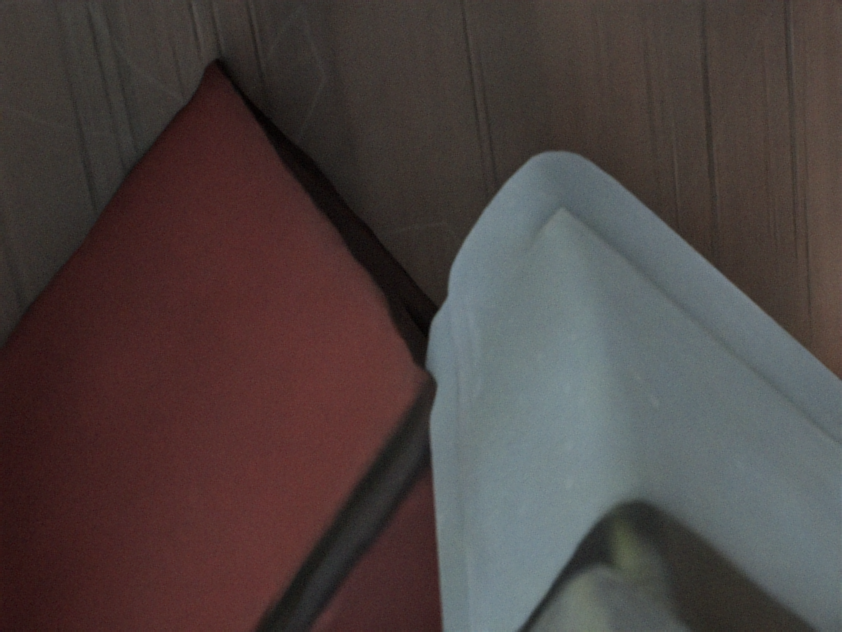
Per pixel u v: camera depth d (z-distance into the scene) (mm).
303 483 105
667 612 59
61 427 126
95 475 121
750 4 159
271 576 103
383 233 151
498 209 105
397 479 100
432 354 104
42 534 122
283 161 123
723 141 163
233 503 109
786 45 163
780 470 91
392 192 150
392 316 107
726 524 79
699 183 164
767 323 119
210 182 129
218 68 135
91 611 113
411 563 102
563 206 104
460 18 147
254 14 139
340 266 112
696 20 157
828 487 95
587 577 57
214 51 138
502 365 91
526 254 97
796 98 165
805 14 162
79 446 124
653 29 156
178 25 136
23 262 138
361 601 102
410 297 138
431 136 150
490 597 79
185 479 114
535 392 86
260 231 121
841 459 103
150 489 116
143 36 135
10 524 125
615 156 159
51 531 121
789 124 166
